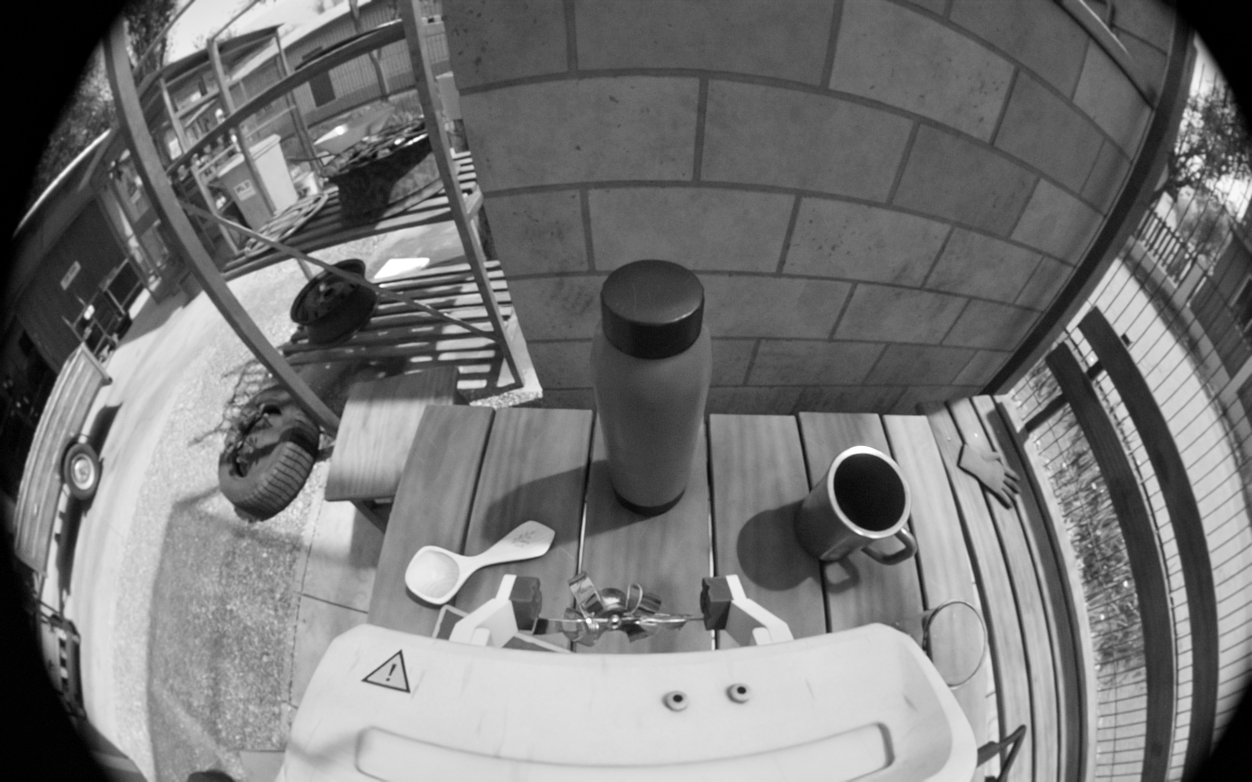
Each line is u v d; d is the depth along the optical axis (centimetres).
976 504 66.6
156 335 177.3
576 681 9.3
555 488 38.7
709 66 45.1
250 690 63.4
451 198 76.5
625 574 33.9
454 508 37.0
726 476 39.6
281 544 97.0
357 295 122.4
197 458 111.6
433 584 31.2
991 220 61.7
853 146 54.5
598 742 7.5
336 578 94.0
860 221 67.3
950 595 31.1
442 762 6.2
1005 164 49.7
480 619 12.0
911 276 77.8
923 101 44.4
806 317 90.2
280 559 93.9
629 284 19.5
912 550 27.0
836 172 59.2
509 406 133.7
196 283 195.7
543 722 7.9
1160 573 27.9
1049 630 47.7
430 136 63.0
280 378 83.9
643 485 30.7
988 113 42.1
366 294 127.2
